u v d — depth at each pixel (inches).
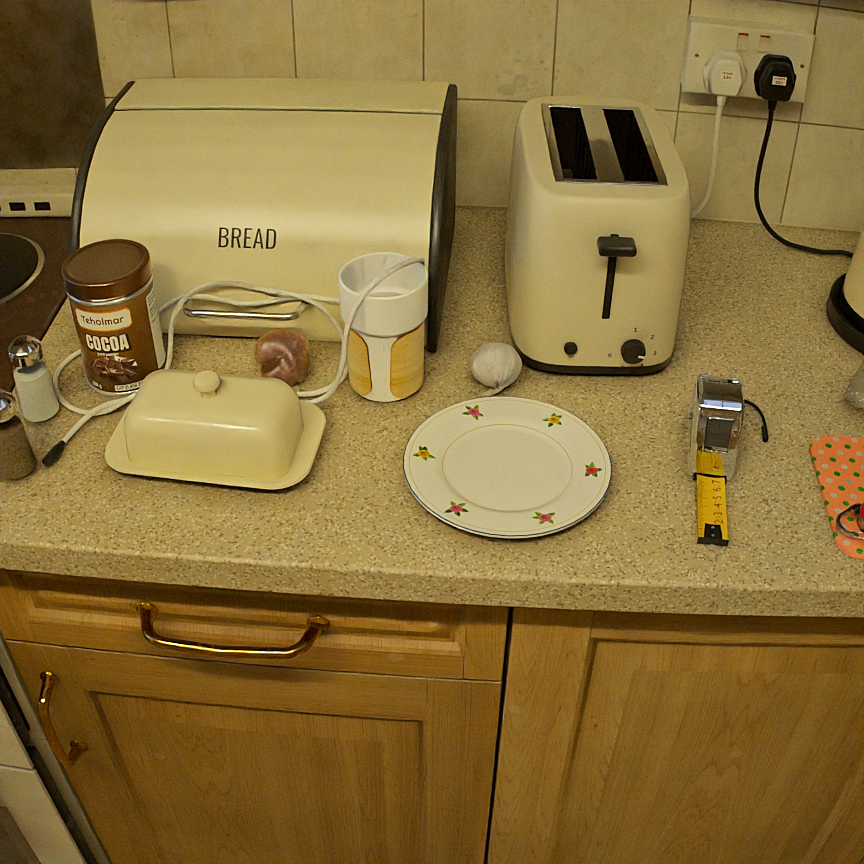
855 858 46.67
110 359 38.53
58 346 42.21
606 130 40.45
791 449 37.36
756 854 46.52
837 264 47.44
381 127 41.70
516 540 33.99
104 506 35.08
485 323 43.33
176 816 47.65
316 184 40.53
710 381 35.77
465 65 46.60
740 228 49.79
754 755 40.85
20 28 46.23
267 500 35.38
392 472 36.46
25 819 46.97
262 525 34.48
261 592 36.17
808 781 42.06
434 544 33.86
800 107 46.29
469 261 47.06
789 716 38.98
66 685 41.14
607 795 43.36
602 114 41.67
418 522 34.62
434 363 41.23
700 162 48.69
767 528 34.31
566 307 38.47
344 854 48.60
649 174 38.84
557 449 36.92
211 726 42.10
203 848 49.64
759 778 41.99
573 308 38.46
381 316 36.48
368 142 41.20
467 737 40.97
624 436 37.92
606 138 39.86
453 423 37.59
